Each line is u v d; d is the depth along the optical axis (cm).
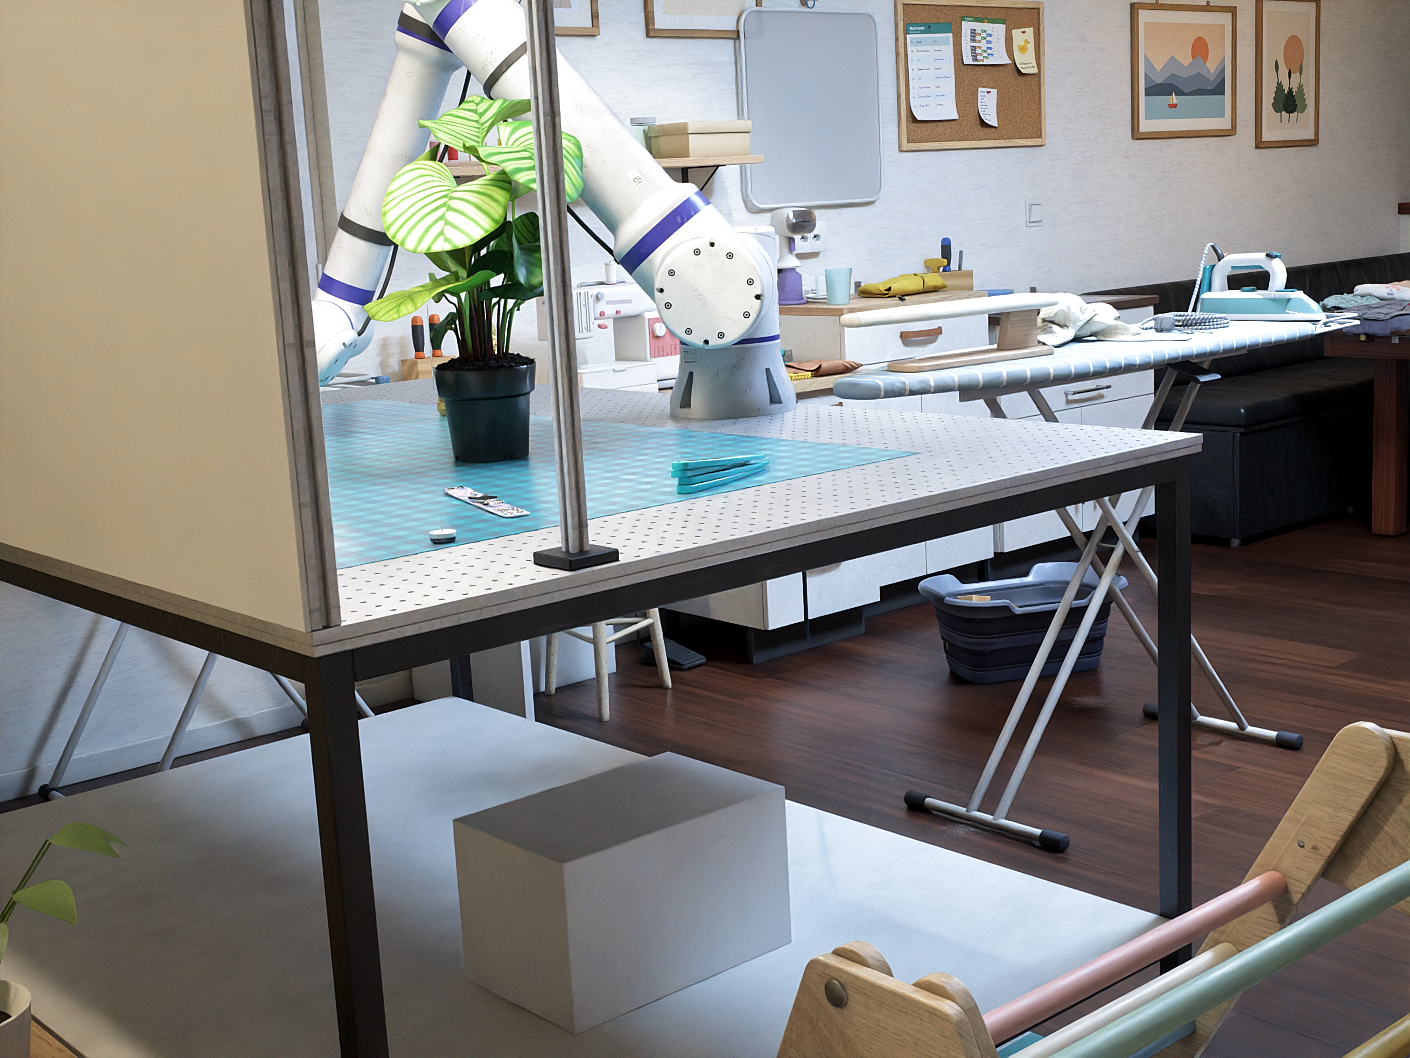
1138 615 506.5
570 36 473.5
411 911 262.8
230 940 255.8
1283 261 704.8
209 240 152.0
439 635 160.8
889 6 548.9
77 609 403.5
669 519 193.9
